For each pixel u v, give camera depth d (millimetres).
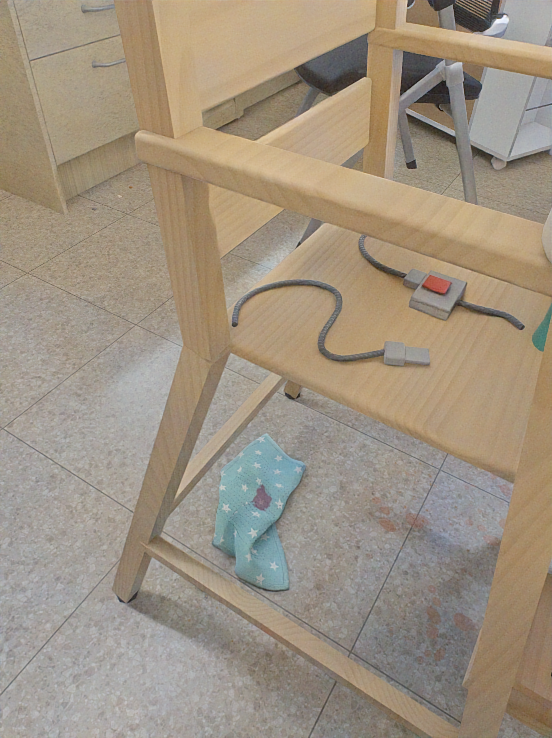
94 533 956
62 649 820
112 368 1249
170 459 585
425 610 878
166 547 718
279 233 1693
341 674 615
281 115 2405
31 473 1040
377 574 918
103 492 1015
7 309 1388
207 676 800
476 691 483
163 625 849
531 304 550
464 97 1331
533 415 314
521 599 395
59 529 959
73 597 875
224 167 333
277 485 1008
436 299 528
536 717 513
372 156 675
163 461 595
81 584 891
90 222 1706
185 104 350
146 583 895
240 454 1080
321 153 568
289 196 320
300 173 321
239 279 1512
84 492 1014
